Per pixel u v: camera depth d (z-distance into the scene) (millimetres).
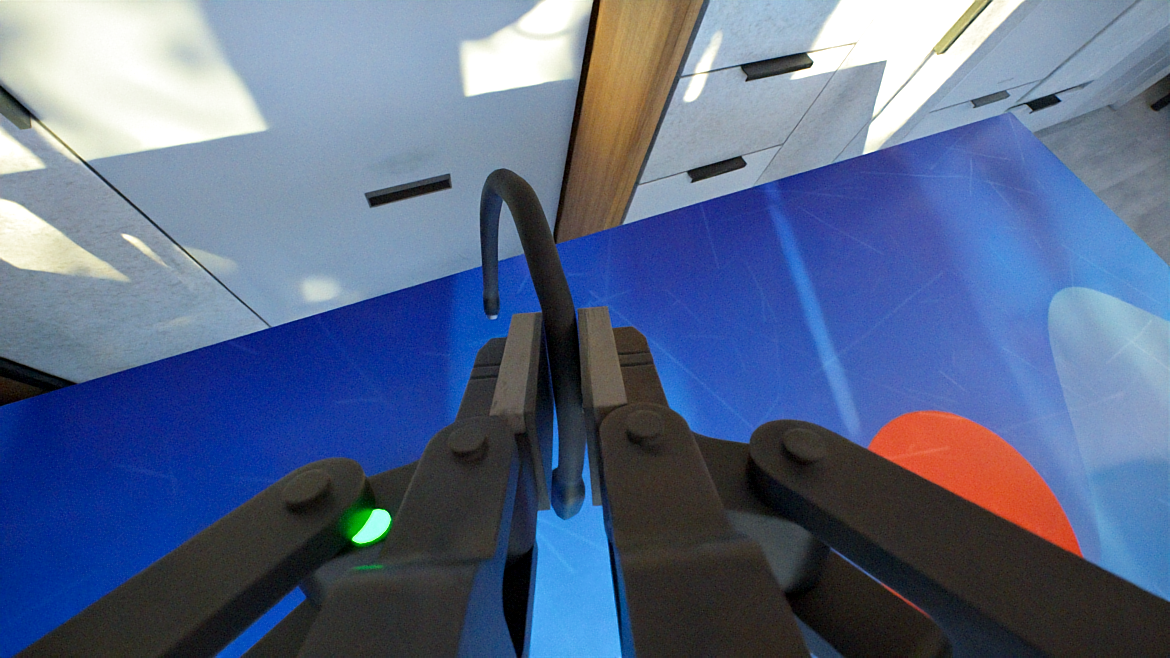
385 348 357
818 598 56
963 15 863
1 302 674
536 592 306
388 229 918
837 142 1113
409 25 600
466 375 360
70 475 287
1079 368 483
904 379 435
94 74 495
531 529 64
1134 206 2066
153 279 762
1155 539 412
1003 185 595
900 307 473
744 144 912
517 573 62
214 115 586
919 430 415
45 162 545
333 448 321
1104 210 613
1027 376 465
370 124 698
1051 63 1325
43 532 273
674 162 850
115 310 782
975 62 1077
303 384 335
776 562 54
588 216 995
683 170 890
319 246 871
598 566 320
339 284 997
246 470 305
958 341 468
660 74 634
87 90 504
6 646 250
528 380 71
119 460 295
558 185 1050
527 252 90
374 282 1049
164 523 285
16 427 292
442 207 934
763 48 685
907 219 533
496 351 88
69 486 284
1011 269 529
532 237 90
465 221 1008
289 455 314
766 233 482
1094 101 2003
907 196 550
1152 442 459
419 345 363
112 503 285
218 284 837
